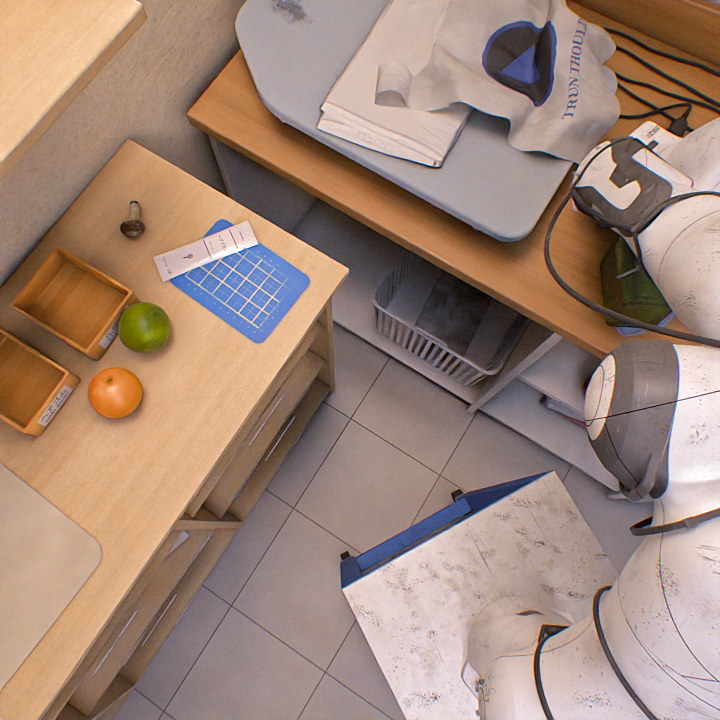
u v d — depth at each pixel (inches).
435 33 38.56
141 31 35.22
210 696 61.90
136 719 61.35
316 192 40.87
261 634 63.53
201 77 42.80
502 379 54.56
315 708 61.60
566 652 21.29
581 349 53.38
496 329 69.50
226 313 35.81
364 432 69.40
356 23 39.48
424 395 70.60
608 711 19.50
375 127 36.82
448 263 38.96
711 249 18.62
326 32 39.28
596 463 65.40
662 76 42.80
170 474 33.30
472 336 68.68
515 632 31.06
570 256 39.05
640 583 17.43
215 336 35.50
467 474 68.09
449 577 36.78
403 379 71.14
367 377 71.20
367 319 69.97
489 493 50.09
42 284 35.57
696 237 19.83
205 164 49.73
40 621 31.15
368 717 61.37
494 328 69.53
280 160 41.03
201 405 34.36
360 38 39.15
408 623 36.07
